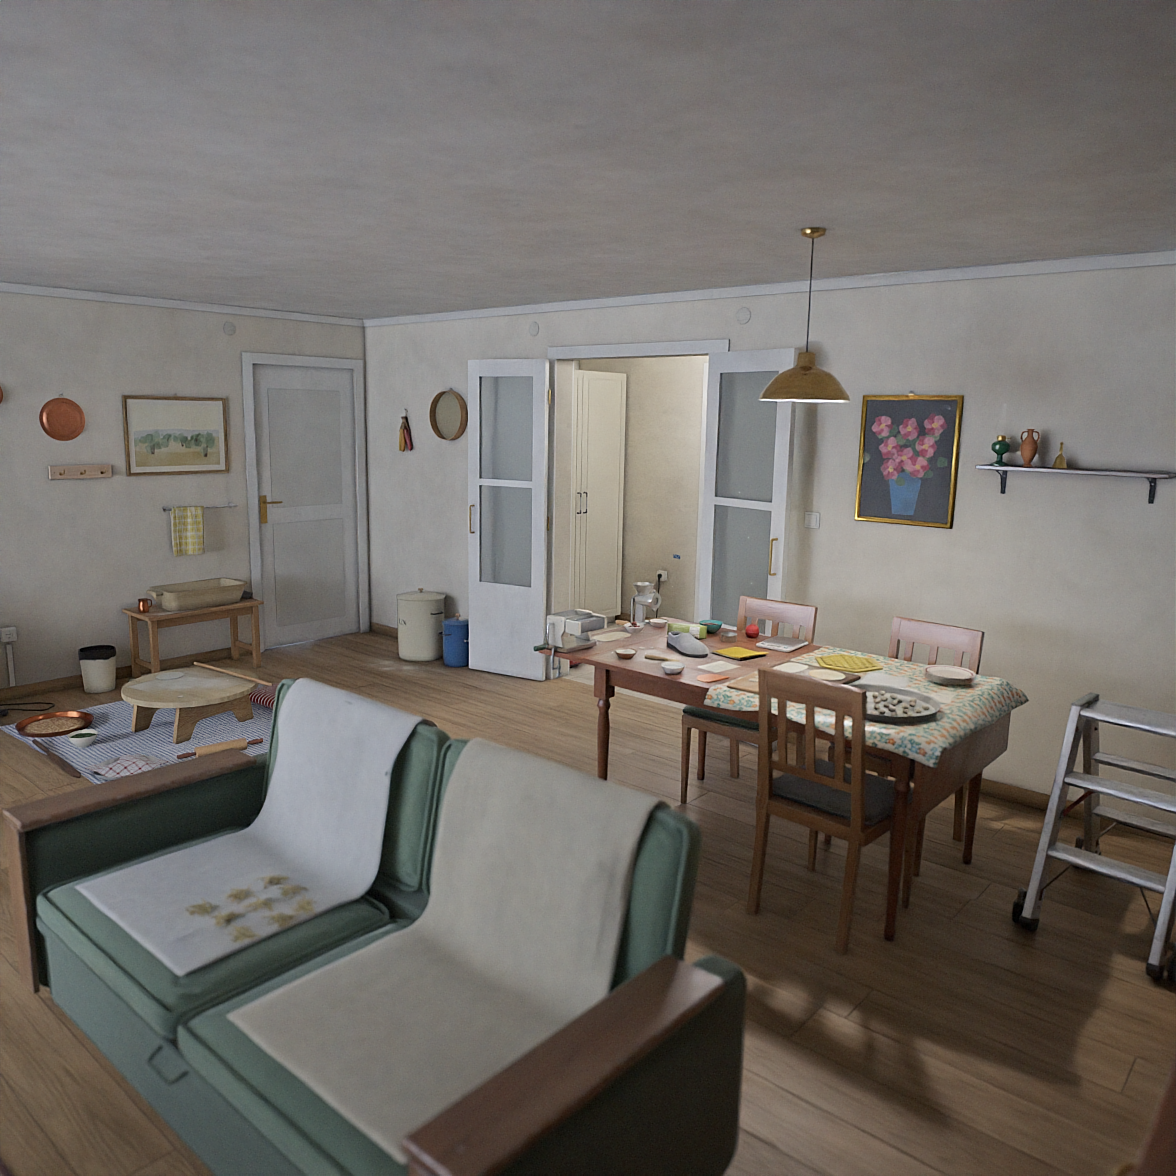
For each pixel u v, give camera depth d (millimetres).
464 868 2354
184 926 2334
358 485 7221
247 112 2194
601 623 3944
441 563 6829
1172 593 3808
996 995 2851
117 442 5833
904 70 1855
